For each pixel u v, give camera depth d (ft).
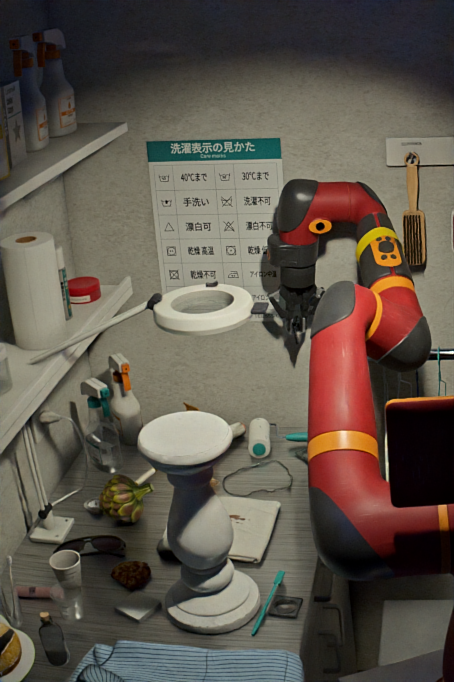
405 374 6.852
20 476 5.431
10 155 4.761
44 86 5.563
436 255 6.627
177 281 6.648
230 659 4.224
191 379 6.851
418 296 6.701
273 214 6.531
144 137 6.393
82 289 5.969
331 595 5.408
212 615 4.582
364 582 7.328
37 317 5.207
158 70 6.279
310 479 4.241
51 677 4.085
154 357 6.805
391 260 5.685
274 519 5.604
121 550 5.264
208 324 4.755
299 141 6.414
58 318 5.325
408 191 6.368
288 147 6.424
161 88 6.310
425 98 6.352
